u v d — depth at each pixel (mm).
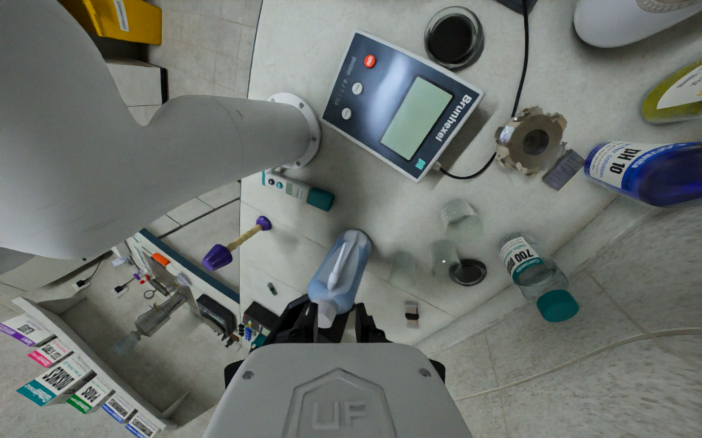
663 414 112
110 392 604
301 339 118
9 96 54
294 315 565
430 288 382
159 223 900
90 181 73
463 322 381
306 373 75
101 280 984
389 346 95
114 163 83
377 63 193
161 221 914
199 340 1028
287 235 439
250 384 68
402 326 476
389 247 363
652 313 132
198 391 843
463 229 274
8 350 626
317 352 89
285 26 230
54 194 62
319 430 52
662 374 117
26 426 539
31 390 519
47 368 623
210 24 987
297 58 249
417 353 90
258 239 483
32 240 63
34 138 57
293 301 564
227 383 86
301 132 266
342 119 237
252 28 947
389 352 91
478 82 201
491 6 158
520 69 179
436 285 374
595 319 174
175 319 1052
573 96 170
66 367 575
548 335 222
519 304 281
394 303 440
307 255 452
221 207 1220
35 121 57
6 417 543
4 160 53
